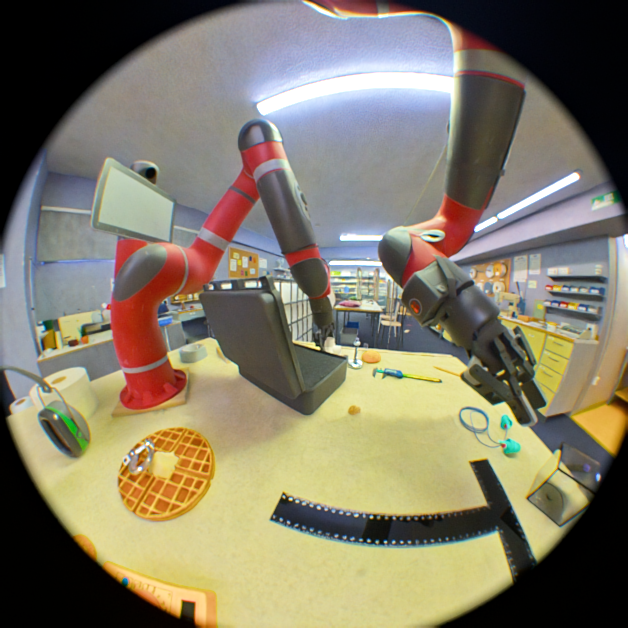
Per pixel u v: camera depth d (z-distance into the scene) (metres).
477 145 0.077
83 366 0.439
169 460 0.135
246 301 0.208
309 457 0.214
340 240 3.687
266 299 0.189
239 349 0.308
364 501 0.136
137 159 0.489
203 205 1.593
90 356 0.501
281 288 1.337
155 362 0.274
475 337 0.135
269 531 0.095
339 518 0.115
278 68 0.236
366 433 0.263
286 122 0.630
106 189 0.102
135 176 0.153
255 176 0.259
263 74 0.258
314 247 0.333
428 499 0.118
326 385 0.352
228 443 0.221
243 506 0.120
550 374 0.592
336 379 0.395
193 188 1.180
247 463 0.190
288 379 0.241
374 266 7.645
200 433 0.226
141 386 0.237
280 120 0.607
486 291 2.167
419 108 0.395
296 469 0.191
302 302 1.873
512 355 0.107
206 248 0.380
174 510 0.077
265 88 0.349
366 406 0.343
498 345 0.112
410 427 0.263
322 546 0.081
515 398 0.085
